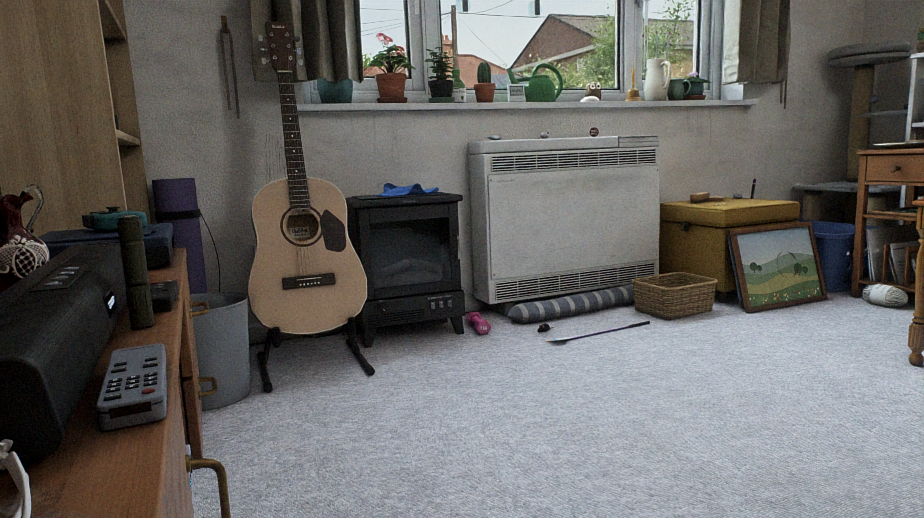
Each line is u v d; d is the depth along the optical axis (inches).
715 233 100.31
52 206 52.05
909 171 92.88
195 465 23.68
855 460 51.21
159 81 81.50
